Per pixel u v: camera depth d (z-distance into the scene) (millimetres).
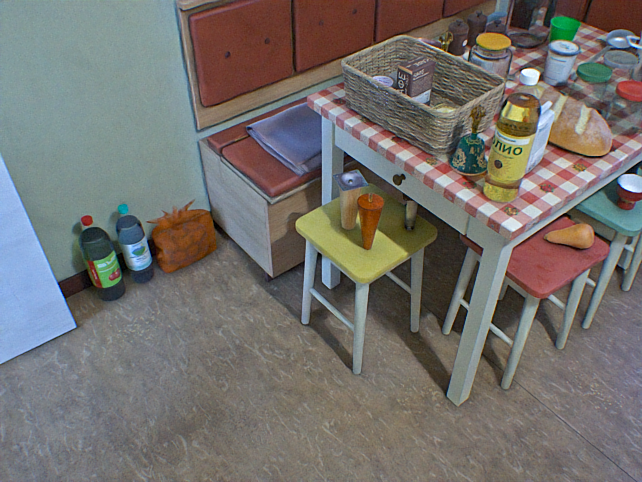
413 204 1618
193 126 2063
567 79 1687
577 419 1757
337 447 1694
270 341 1962
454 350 1936
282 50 2042
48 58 1636
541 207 1307
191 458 1670
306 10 2015
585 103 1621
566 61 1632
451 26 1777
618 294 2110
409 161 1429
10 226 1650
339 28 2151
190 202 2162
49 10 1572
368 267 1589
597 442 1705
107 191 1985
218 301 2086
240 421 1753
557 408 1783
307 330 1995
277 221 1947
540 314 2045
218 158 2017
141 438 1714
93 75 1742
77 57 1685
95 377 1862
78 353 1927
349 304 2077
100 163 1912
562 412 1774
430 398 1808
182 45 1871
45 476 1633
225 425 1743
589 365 1894
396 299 2093
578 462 1662
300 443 1703
